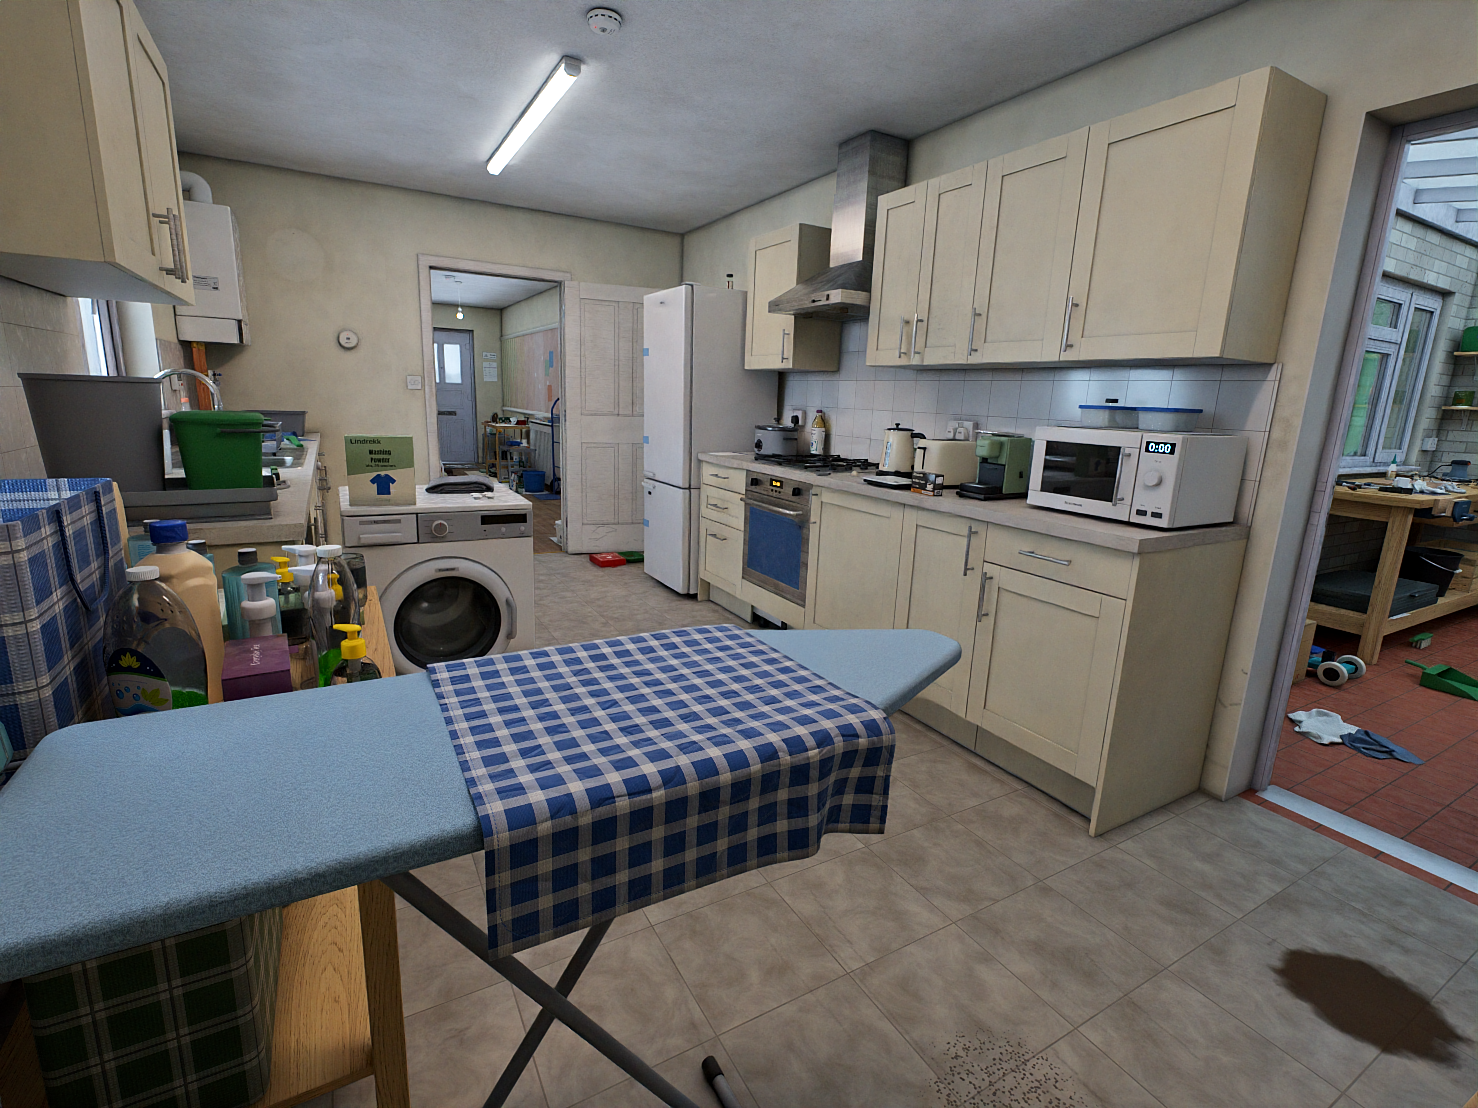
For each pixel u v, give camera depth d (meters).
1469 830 2.176
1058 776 2.237
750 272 3.968
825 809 0.777
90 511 0.923
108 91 1.488
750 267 3.964
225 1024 0.929
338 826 0.580
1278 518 2.094
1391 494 3.509
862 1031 1.401
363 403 4.527
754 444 4.288
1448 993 1.550
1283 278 1.997
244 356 4.168
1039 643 2.189
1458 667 3.629
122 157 1.554
